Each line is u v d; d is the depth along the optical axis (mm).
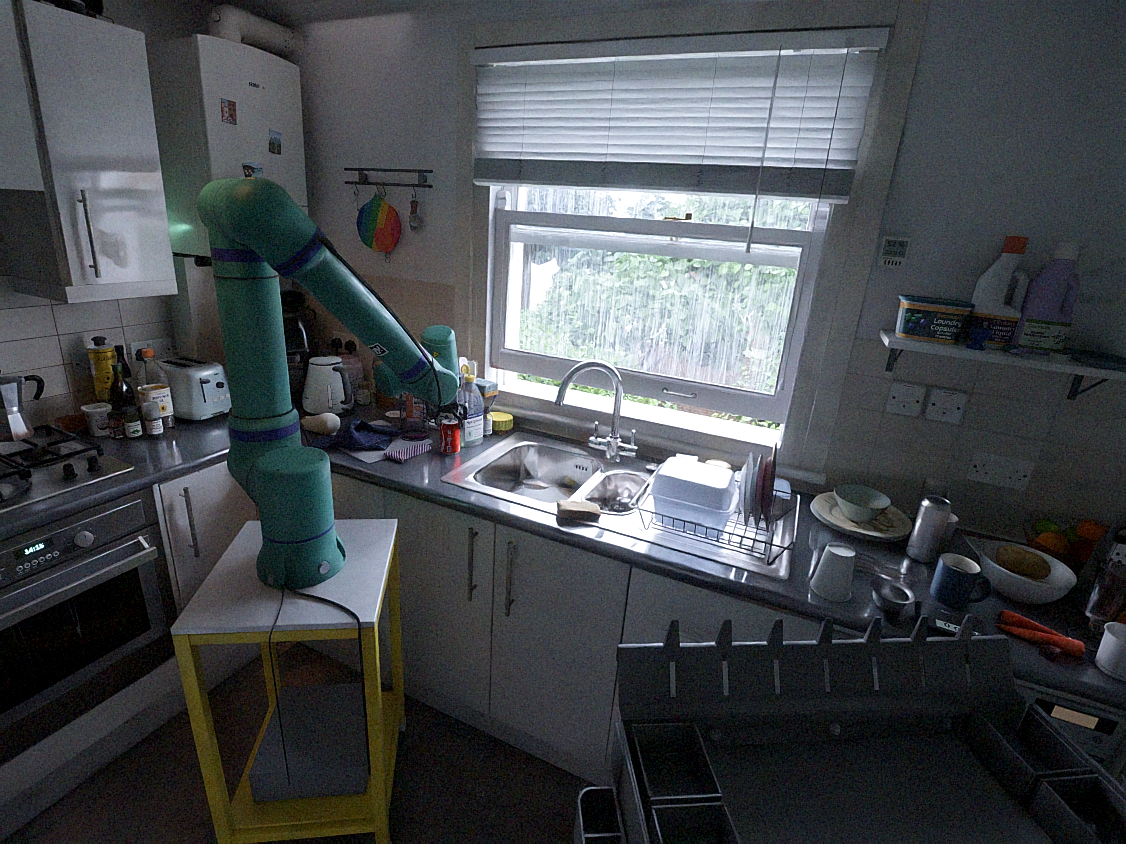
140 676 1654
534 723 1701
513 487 1971
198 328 2096
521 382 2468
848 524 1540
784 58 1461
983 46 1307
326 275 1172
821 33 1393
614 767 743
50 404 1810
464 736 1865
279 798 1391
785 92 1485
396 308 2256
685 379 1892
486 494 1595
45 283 1573
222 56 1787
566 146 1770
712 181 1607
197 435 1846
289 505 1202
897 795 728
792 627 1264
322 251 1142
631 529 1465
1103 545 1221
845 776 752
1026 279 1313
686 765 750
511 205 2031
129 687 1631
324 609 1194
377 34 1973
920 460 1603
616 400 1822
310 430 1929
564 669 1589
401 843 1522
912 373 1553
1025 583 1211
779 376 1758
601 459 1894
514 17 1756
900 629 1152
